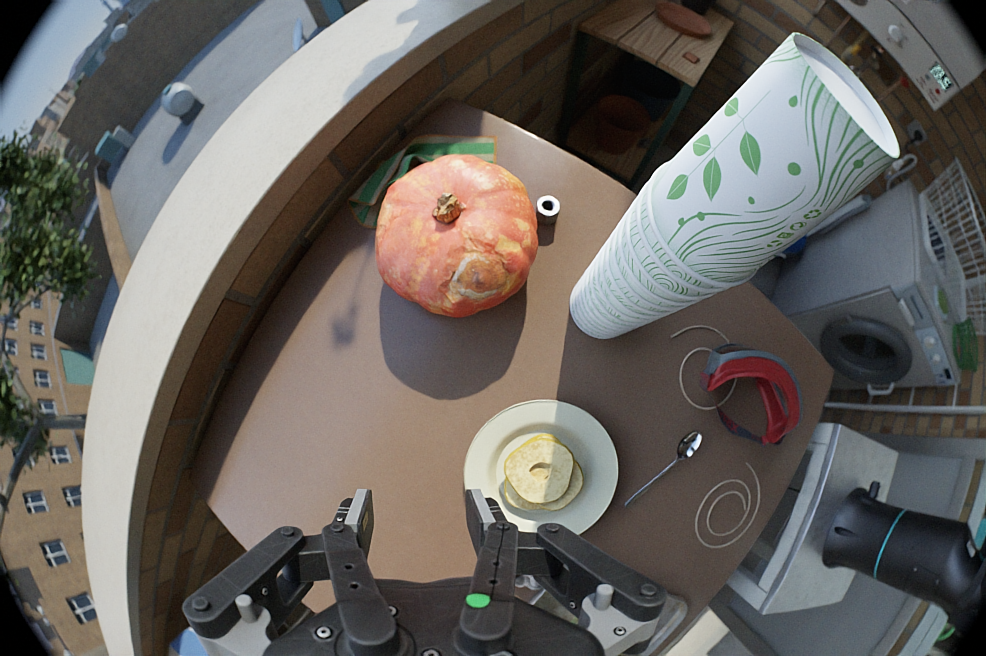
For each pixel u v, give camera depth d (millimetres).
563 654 50
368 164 420
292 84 308
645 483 341
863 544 216
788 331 362
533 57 557
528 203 317
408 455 354
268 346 377
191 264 272
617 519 336
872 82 362
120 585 194
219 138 301
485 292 300
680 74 535
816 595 272
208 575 522
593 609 72
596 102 1085
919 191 450
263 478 350
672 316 370
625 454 348
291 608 69
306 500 346
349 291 384
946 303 350
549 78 684
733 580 389
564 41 595
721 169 96
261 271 360
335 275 388
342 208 403
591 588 81
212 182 288
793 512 347
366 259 390
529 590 324
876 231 630
